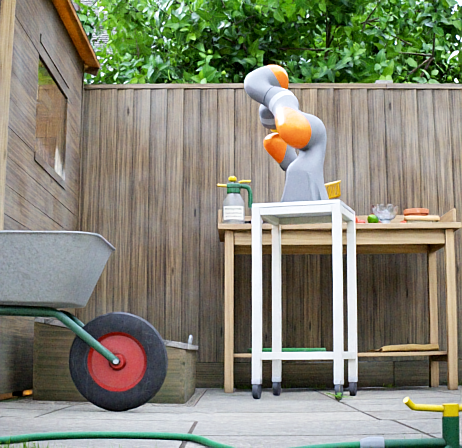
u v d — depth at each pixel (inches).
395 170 219.87
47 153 219.21
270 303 214.31
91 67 226.89
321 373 210.42
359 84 224.46
